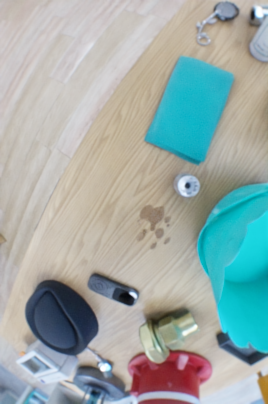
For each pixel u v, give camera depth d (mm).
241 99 187
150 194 241
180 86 190
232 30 166
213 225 191
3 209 1293
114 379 324
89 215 268
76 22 884
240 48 170
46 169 1122
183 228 237
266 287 196
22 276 336
